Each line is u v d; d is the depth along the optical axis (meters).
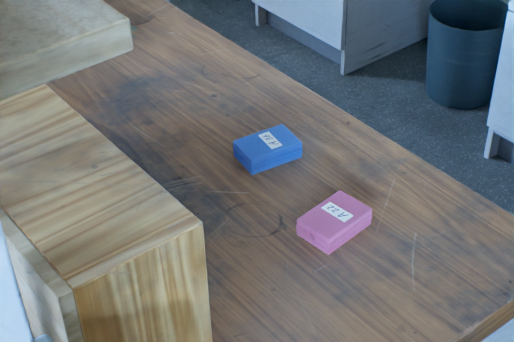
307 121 1.148
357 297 0.889
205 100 1.199
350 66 2.938
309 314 0.873
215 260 0.941
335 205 0.970
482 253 0.934
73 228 0.636
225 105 1.187
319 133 1.125
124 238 0.625
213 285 0.911
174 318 0.673
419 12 3.028
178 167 1.078
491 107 2.413
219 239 0.968
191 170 1.072
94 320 0.615
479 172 2.488
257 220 0.992
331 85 2.894
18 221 0.645
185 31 1.362
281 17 3.067
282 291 0.900
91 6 0.516
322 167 1.067
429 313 0.867
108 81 1.250
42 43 0.481
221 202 1.020
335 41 2.869
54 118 0.754
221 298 0.896
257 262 0.936
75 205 0.657
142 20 1.397
